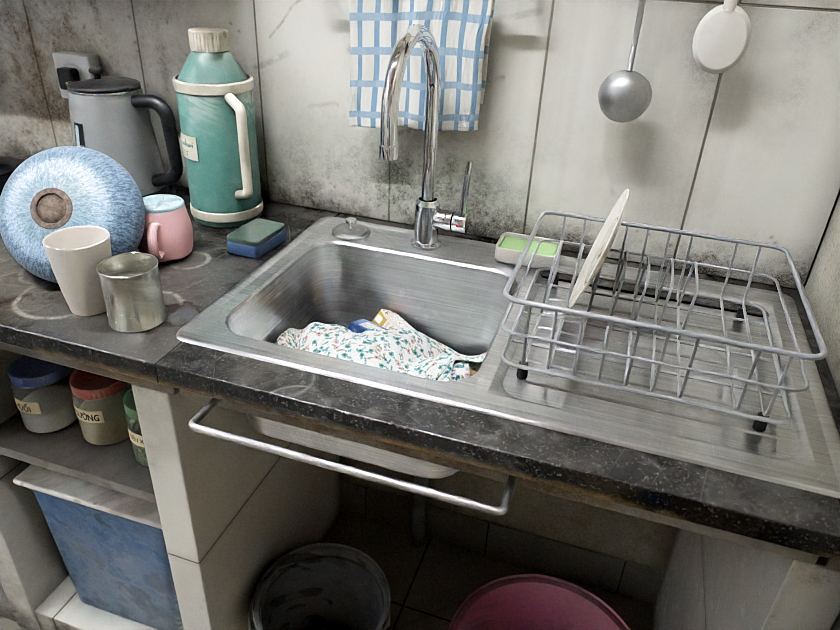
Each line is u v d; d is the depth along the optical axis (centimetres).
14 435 112.7
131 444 111.9
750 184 100.0
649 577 143.1
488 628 135.6
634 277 106.0
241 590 120.1
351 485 160.2
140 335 86.3
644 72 97.6
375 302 116.2
